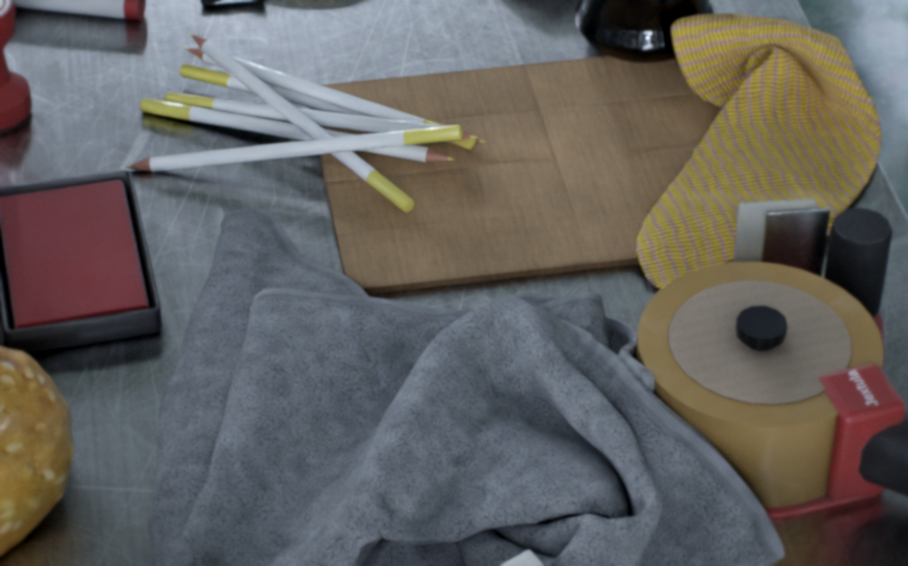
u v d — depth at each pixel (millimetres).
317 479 947
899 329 1055
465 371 967
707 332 974
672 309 986
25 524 945
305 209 1125
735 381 950
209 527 916
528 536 908
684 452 946
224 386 989
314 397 977
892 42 2630
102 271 1068
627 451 919
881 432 942
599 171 1141
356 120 1152
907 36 2639
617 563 887
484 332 983
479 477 925
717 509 935
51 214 1101
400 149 1141
